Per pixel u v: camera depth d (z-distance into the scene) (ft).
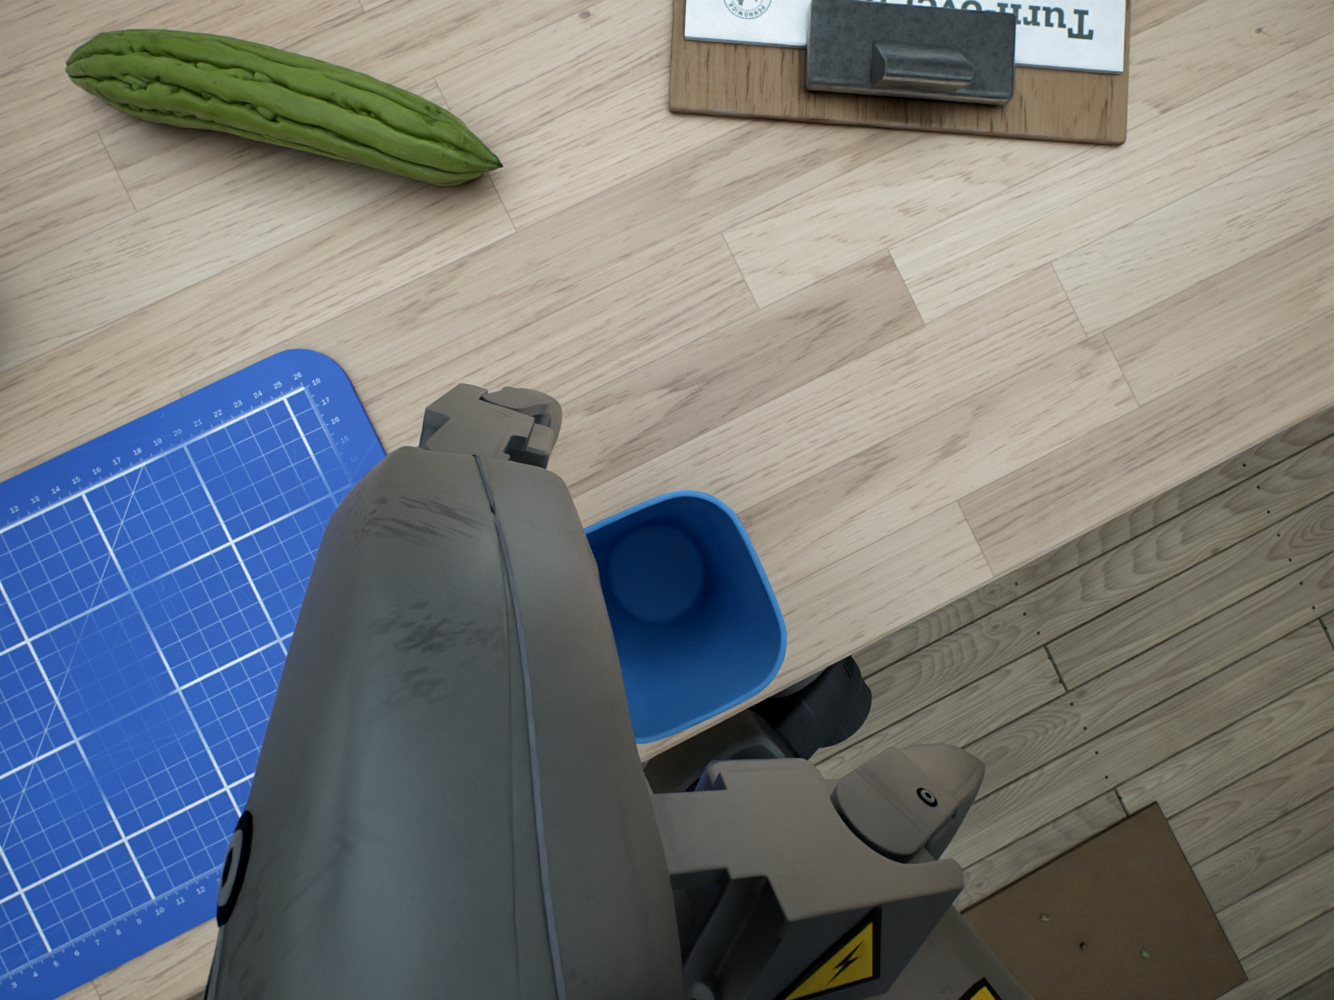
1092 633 3.857
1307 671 3.909
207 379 0.790
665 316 0.816
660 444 0.812
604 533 0.574
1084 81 0.831
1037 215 0.840
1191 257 0.847
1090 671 3.852
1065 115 0.830
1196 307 0.846
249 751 0.774
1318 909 3.881
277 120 0.706
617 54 0.821
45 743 0.765
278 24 0.803
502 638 0.180
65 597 0.769
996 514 0.829
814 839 0.249
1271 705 3.895
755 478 0.816
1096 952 3.799
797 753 1.393
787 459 0.819
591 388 0.810
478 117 0.811
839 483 0.821
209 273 0.793
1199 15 0.855
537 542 0.229
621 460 0.810
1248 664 3.894
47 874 0.762
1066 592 3.856
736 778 0.268
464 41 0.813
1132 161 0.847
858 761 3.780
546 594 0.206
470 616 0.181
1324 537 3.932
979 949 0.564
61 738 0.766
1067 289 0.839
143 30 0.696
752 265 0.822
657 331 0.815
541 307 0.810
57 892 0.762
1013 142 0.841
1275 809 3.881
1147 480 0.838
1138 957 3.809
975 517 0.827
